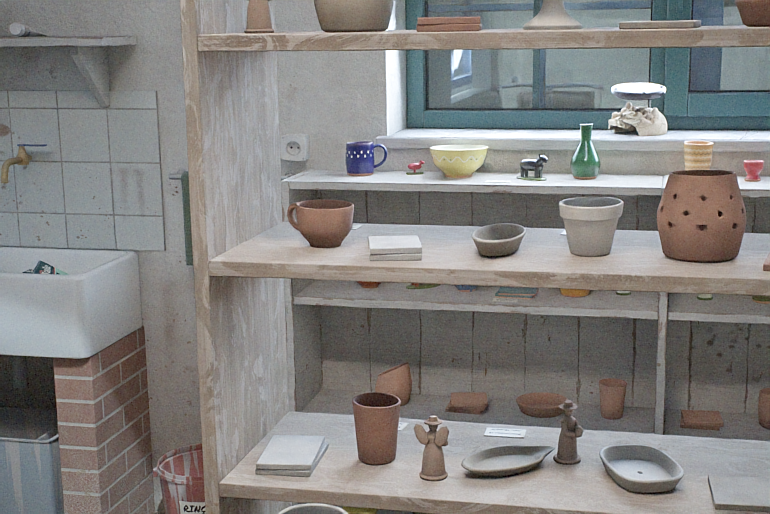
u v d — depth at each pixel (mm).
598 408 3134
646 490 1604
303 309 3145
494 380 3217
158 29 3240
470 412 3103
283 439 1788
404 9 3308
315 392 3279
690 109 3171
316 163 3218
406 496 1615
